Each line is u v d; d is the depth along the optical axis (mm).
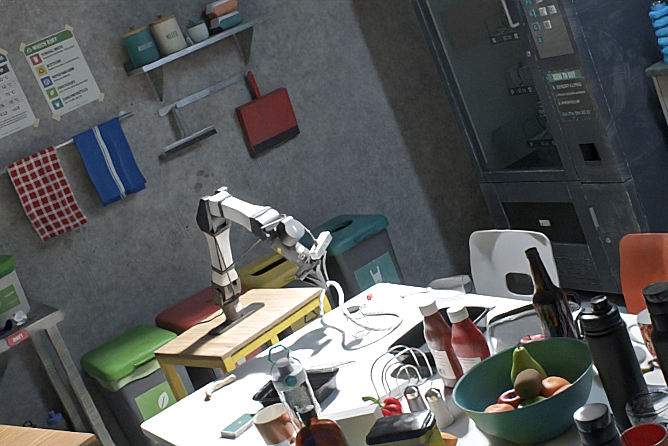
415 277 5215
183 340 3495
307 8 4896
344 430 2184
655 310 1804
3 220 4252
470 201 5367
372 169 5083
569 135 4116
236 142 4737
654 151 4065
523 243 3083
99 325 4450
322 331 3110
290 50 4858
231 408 2816
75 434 2308
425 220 5237
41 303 4331
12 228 4269
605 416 1488
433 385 2471
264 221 3085
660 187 4085
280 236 3055
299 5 4876
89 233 4422
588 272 4397
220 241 3315
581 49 3878
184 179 4621
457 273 5337
